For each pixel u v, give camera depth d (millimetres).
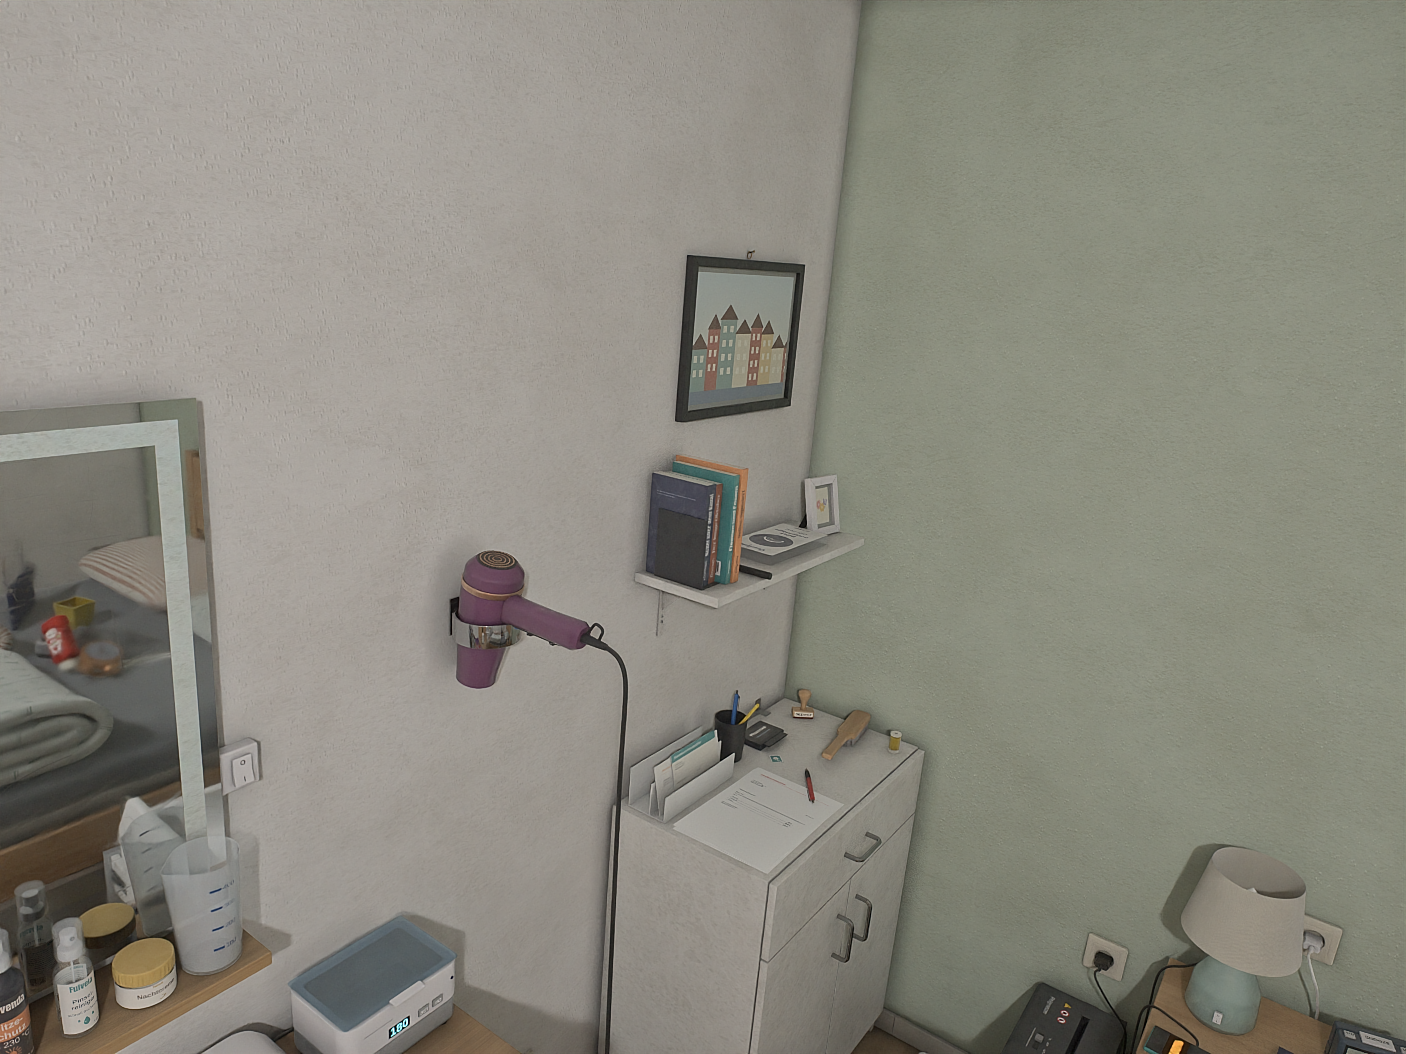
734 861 1734
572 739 1747
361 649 1312
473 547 1441
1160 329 1780
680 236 1678
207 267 1030
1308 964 1745
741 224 1820
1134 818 1970
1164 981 1865
